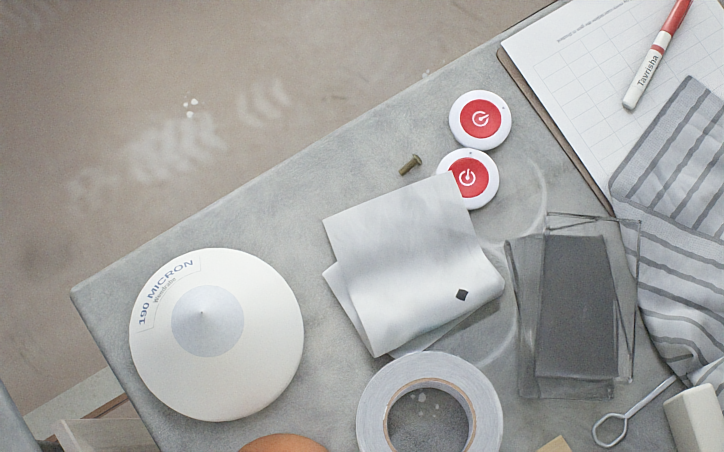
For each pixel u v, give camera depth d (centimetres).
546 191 131.3
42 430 204.8
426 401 126.5
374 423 121.1
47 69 218.7
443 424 126.0
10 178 214.4
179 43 219.8
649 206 130.3
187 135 216.1
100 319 128.2
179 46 219.7
